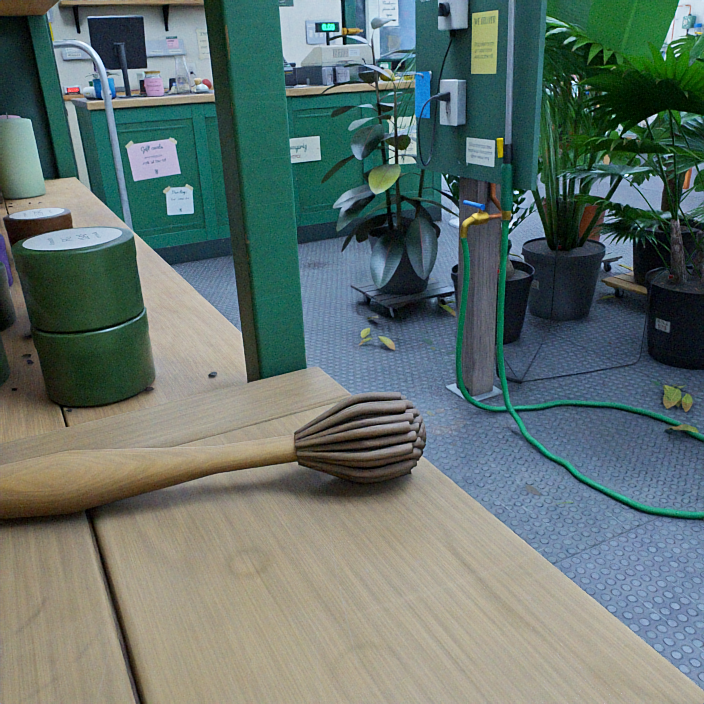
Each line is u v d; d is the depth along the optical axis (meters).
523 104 1.752
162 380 0.467
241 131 0.367
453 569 0.253
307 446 0.294
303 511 0.290
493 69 1.823
